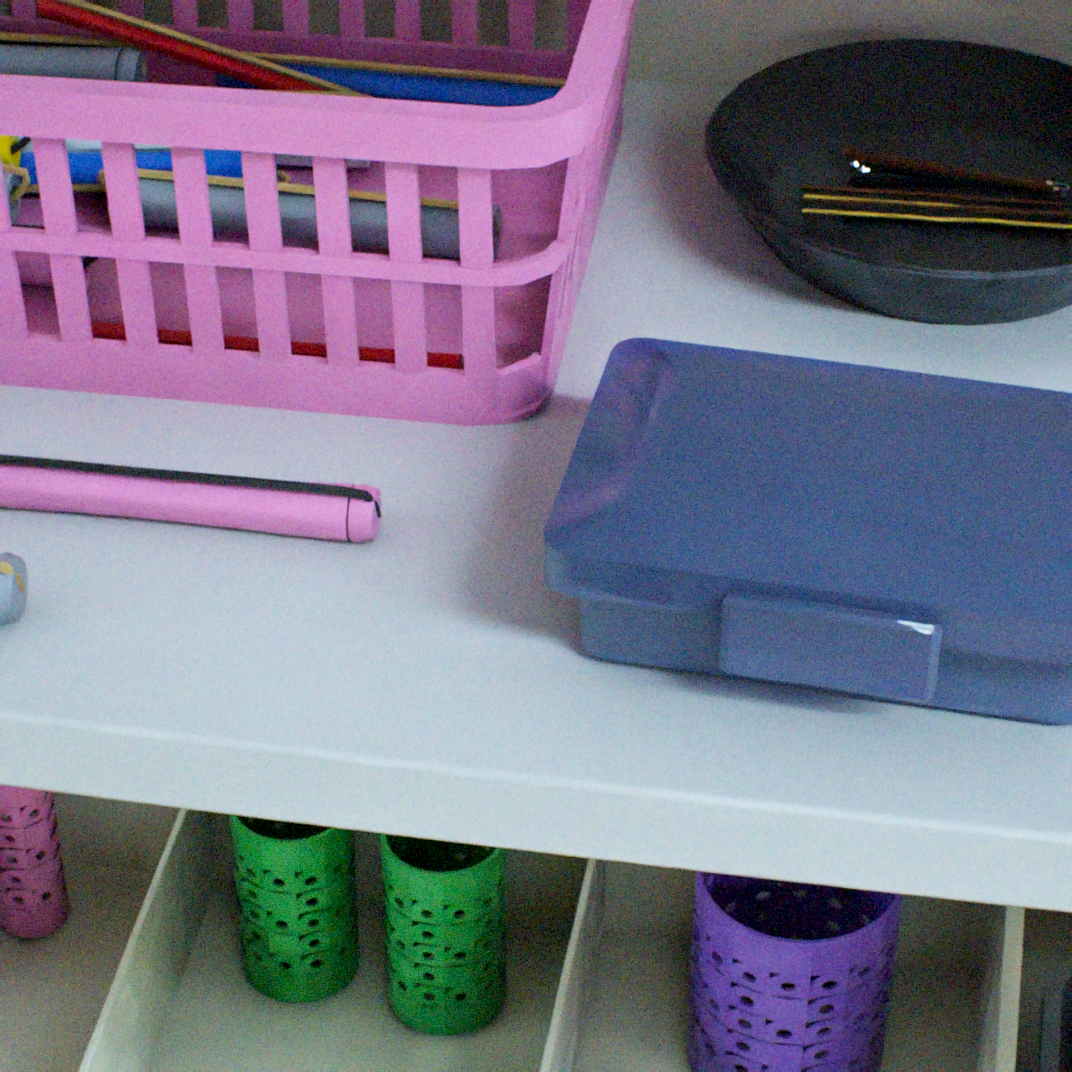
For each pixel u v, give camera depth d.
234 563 0.542
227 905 0.864
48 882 0.839
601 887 0.834
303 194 0.623
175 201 0.626
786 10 0.699
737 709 0.508
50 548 0.546
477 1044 0.818
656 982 0.838
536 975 0.841
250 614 0.529
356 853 0.855
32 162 0.643
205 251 0.560
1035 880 0.488
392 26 0.720
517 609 0.531
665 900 0.844
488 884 0.789
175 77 0.697
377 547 0.546
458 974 0.804
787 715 0.507
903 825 0.485
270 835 0.830
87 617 0.528
